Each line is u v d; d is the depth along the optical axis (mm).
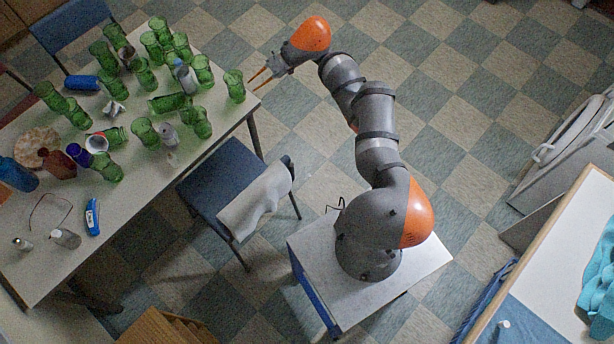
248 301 2213
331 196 2446
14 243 1499
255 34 2934
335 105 2695
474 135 2601
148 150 1742
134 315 2188
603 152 1686
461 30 2936
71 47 2903
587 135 1697
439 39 2905
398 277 1451
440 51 2863
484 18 2979
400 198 1104
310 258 1480
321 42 1538
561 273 1375
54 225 1615
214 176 1986
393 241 1095
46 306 1720
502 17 2982
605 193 1486
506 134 2602
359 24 2964
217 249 2326
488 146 2569
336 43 2897
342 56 1448
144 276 2269
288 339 2137
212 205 1928
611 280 1271
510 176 2488
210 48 2888
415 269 1461
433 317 2174
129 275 2272
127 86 1872
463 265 2280
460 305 2196
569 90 2730
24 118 1810
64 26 2014
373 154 1218
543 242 1417
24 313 1513
